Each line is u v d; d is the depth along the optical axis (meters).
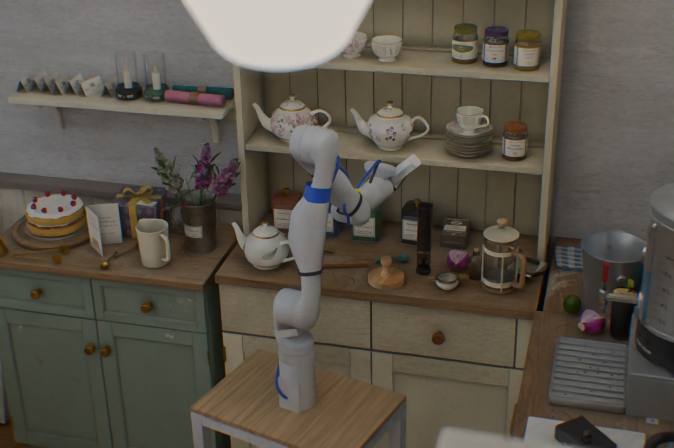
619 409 2.772
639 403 2.749
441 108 3.530
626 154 3.453
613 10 3.270
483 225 3.674
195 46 3.677
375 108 3.590
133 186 3.963
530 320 3.257
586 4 3.282
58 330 3.747
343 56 3.380
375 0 3.430
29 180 4.033
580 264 3.450
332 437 2.790
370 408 2.894
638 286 3.165
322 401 2.926
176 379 3.706
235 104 3.478
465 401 3.452
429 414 3.510
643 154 3.439
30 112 3.963
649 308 2.711
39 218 3.708
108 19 3.718
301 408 2.885
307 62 1.148
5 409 4.269
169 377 3.710
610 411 2.781
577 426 2.626
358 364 3.487
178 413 3.770
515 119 3.482
